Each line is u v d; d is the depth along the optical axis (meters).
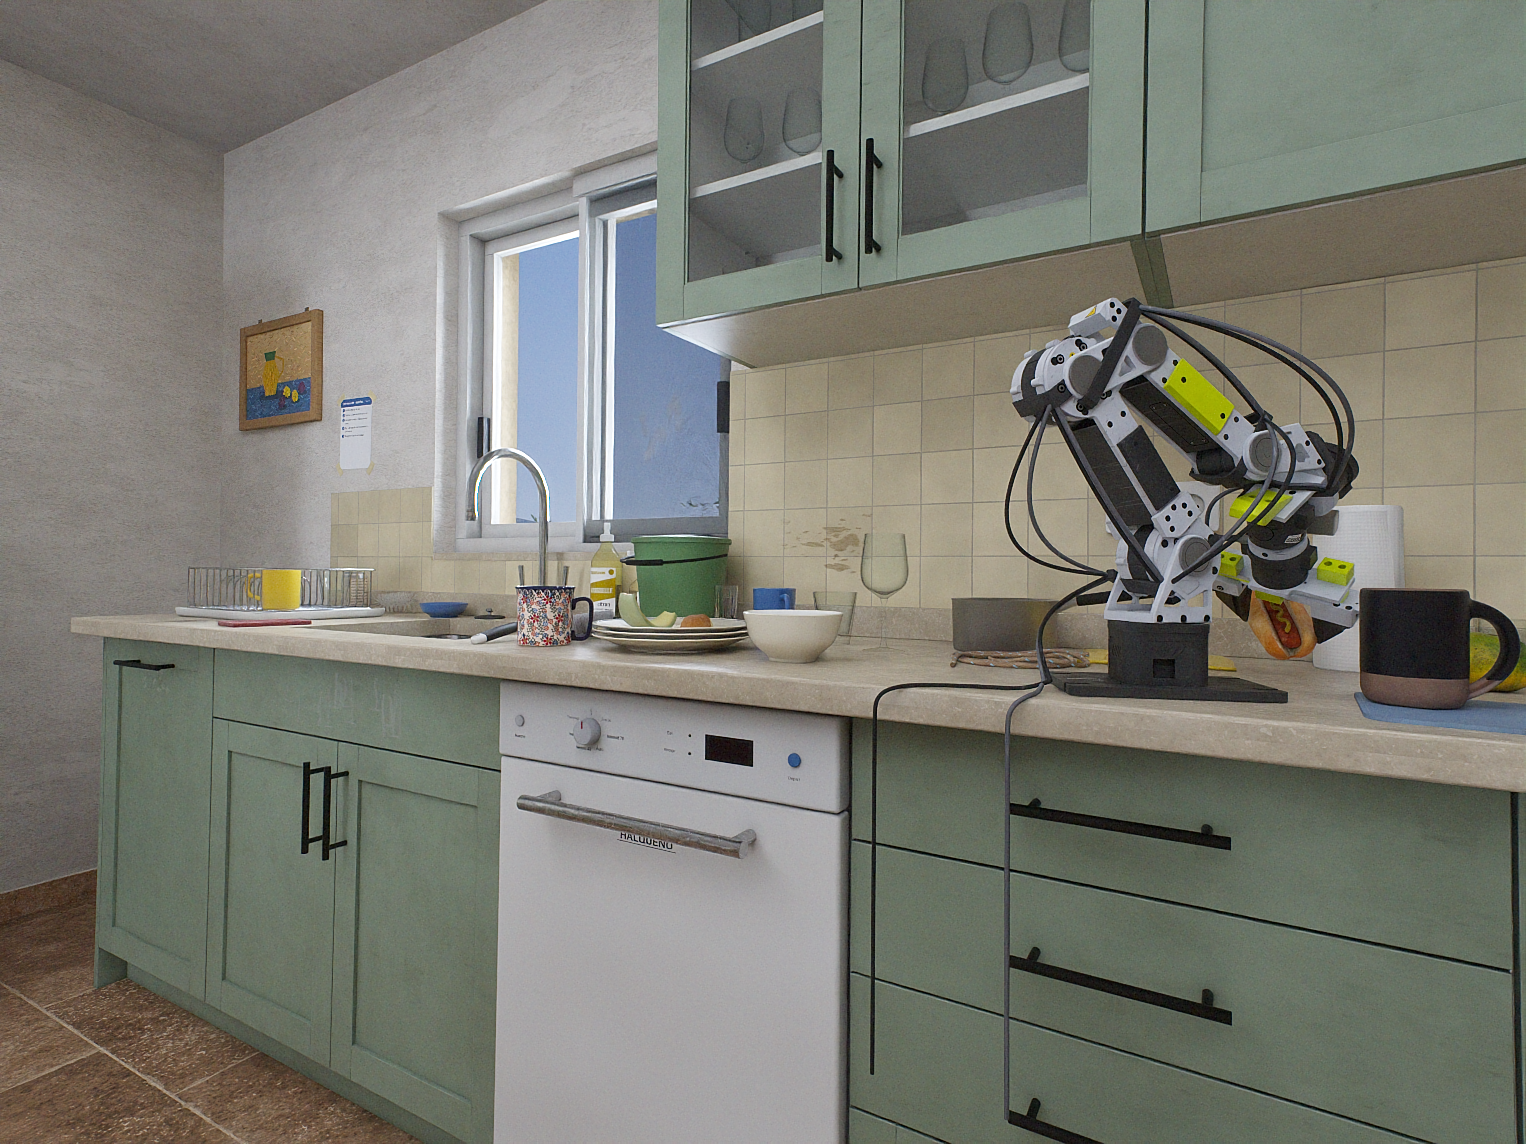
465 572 2.175
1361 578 1.064
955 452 1.493
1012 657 1.195
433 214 2.273
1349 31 0.938
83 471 2.504
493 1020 1.278
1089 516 1.373
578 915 1.167
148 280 2.651
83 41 2.260
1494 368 1.114
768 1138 1.002
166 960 1.805
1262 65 0.980
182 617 1.966
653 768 1.096
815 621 1.075
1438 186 0.909
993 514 1.455
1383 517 1.027
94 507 2.528
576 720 1.169
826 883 0.966
